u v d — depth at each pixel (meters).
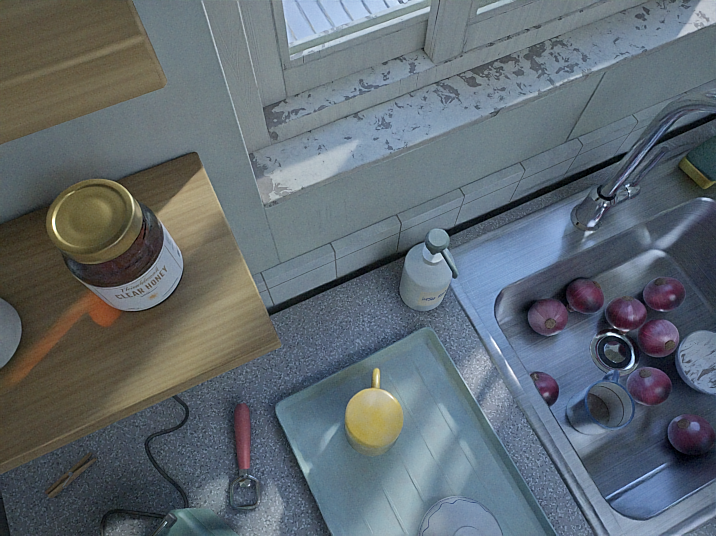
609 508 0.751
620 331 1.020
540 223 0.926
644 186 0.957
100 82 0.162
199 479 0.763
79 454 0.775
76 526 0.739
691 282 1.070
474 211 0.904
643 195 0.949
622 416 0.910
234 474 0.766
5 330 0.406
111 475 0.764
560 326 0.983
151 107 0.442
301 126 0.668
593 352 1.014
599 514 0.748
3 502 0.825
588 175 0.968
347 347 0.840
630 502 0.851
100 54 0.155
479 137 0.733
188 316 0.438
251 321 0.436
